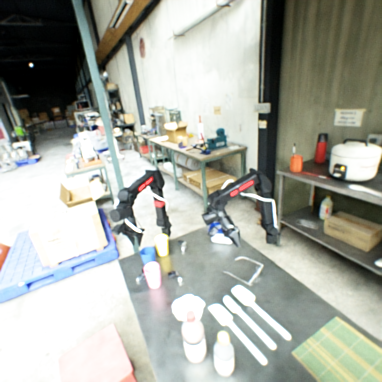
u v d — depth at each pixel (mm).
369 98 1665
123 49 6909
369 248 1637
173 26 3883
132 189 1047
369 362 686
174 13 3745
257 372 691
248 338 783
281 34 2127
